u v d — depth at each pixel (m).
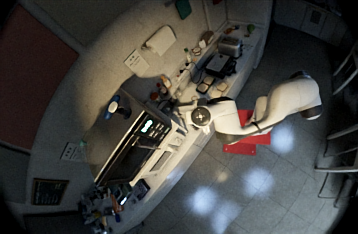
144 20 0.688
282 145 1.257
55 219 0.599
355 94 0.687
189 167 1.683
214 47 1.264
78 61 0.526
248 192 1.212
